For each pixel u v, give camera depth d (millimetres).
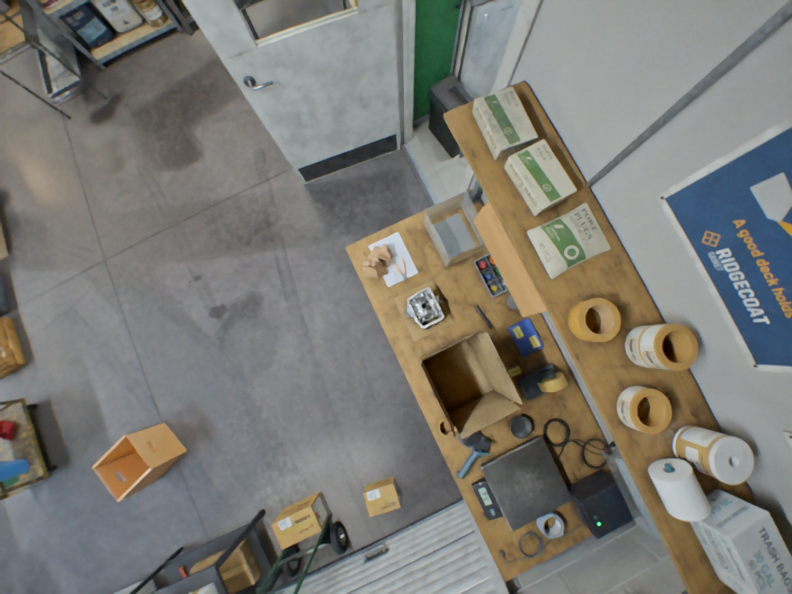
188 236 2351
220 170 2409
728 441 614
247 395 2226
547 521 1294
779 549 580
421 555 1786
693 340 644
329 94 1671
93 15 2234
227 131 2446
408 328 1373
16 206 2382
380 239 1422
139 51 2534
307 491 2156
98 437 2188
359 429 2203
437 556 1725
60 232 2356
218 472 2167
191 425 2201
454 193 2390
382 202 2381
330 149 2112
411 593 1542
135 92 2489
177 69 2511
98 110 2473
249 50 1285
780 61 368
